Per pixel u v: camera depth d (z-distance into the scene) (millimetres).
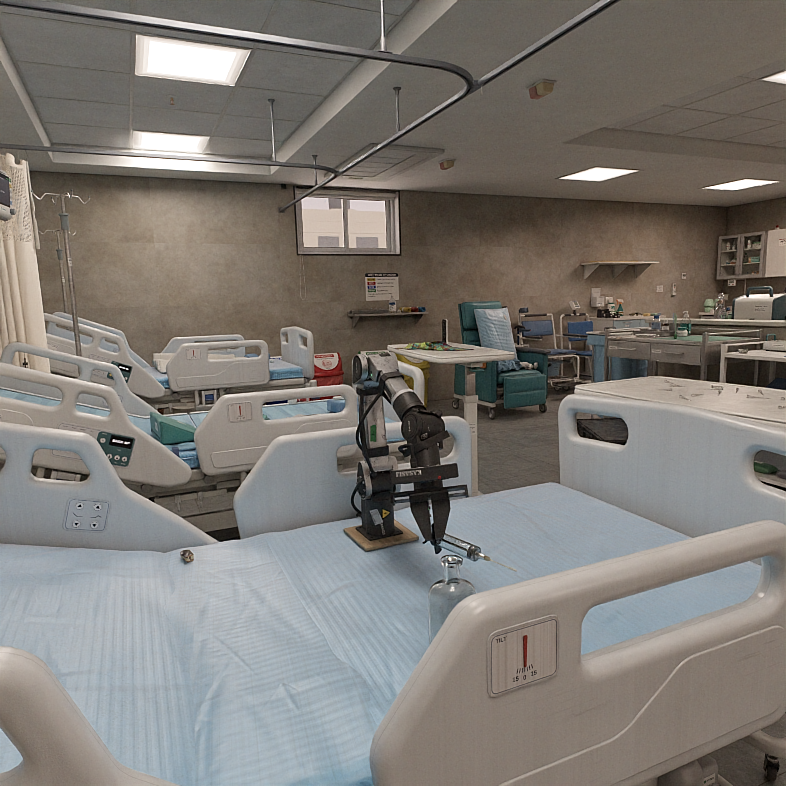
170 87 3743
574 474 1855
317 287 6370
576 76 3333
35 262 3590
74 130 4585
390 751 649
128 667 926
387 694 879
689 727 841
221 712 845
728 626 857
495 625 681
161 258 5719
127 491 1420
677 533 1428
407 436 1190
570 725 749
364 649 987
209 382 4195
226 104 4078
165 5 2723
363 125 4143
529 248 7391
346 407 2672
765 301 4042
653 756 817
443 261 6936
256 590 1206
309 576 1262
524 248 7362
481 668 681
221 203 5875
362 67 3410
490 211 7104
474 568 1280
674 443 1498
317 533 1492
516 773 723
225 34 2089
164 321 5800
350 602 1144
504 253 7255
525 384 5880
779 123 4956
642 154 5253
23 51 3166
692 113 4607
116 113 4215
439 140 4592
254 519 1546
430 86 3422
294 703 862
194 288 5873
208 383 4193
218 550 1405
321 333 6452
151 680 903
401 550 1374
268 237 6098
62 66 3368
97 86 3691
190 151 5292
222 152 5367
